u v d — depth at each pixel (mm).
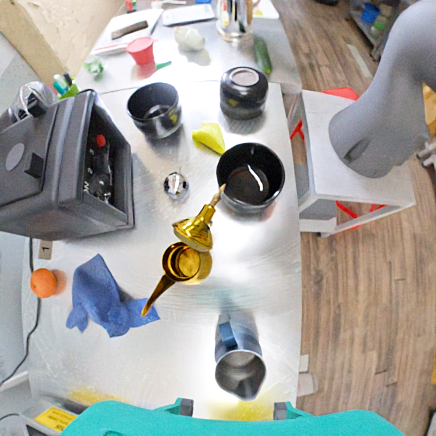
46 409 270
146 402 328
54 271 396
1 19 238
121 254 403
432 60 181
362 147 444
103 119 319
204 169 440
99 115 306
